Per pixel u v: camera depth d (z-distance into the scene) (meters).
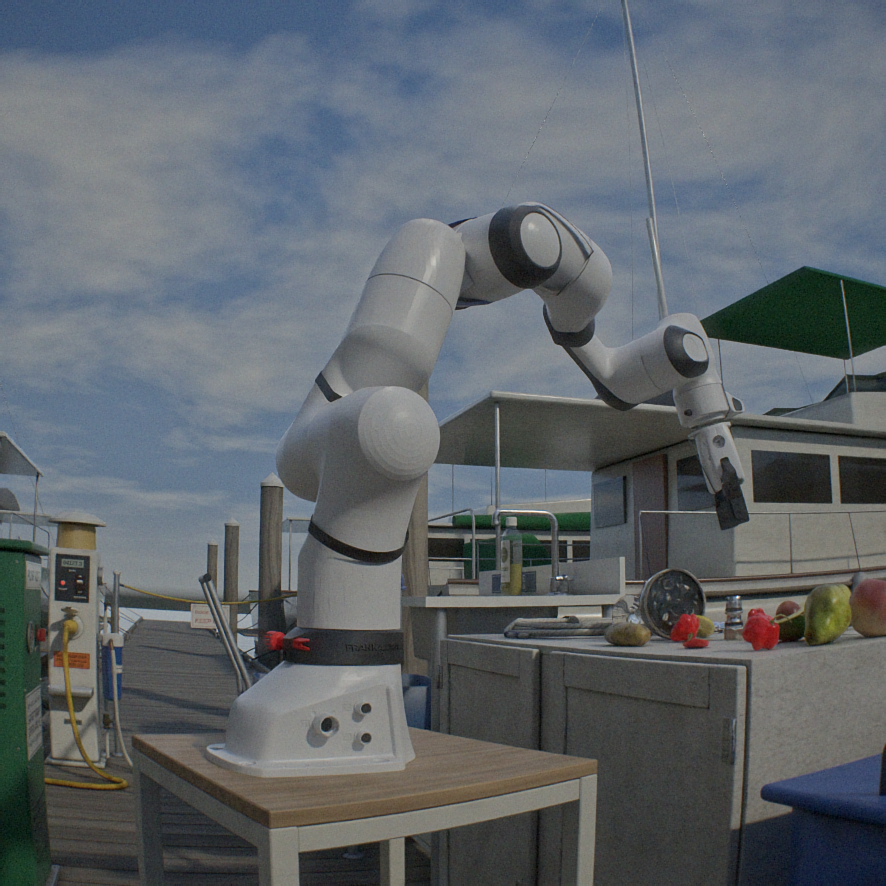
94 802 2.867
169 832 2.601
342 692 0.798
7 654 1.809
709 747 0.834
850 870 0.581
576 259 1.127
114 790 3.114
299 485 0.936
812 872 0.626
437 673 1.695
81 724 3.525
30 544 1.873
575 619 1.758
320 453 0.859
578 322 1.211
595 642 1.324
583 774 0.802
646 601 1.294
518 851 1.256
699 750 0.859
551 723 1.201
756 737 0.799
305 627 0.848
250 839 0.622
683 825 0.862
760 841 0.778
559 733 1.173
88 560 3.698
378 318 0.928
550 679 1.220
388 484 0.826
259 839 0.607
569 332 1.242
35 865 1.711
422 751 0.891
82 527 3.751
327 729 0.781
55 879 1.885
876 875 0.550
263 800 0.632
